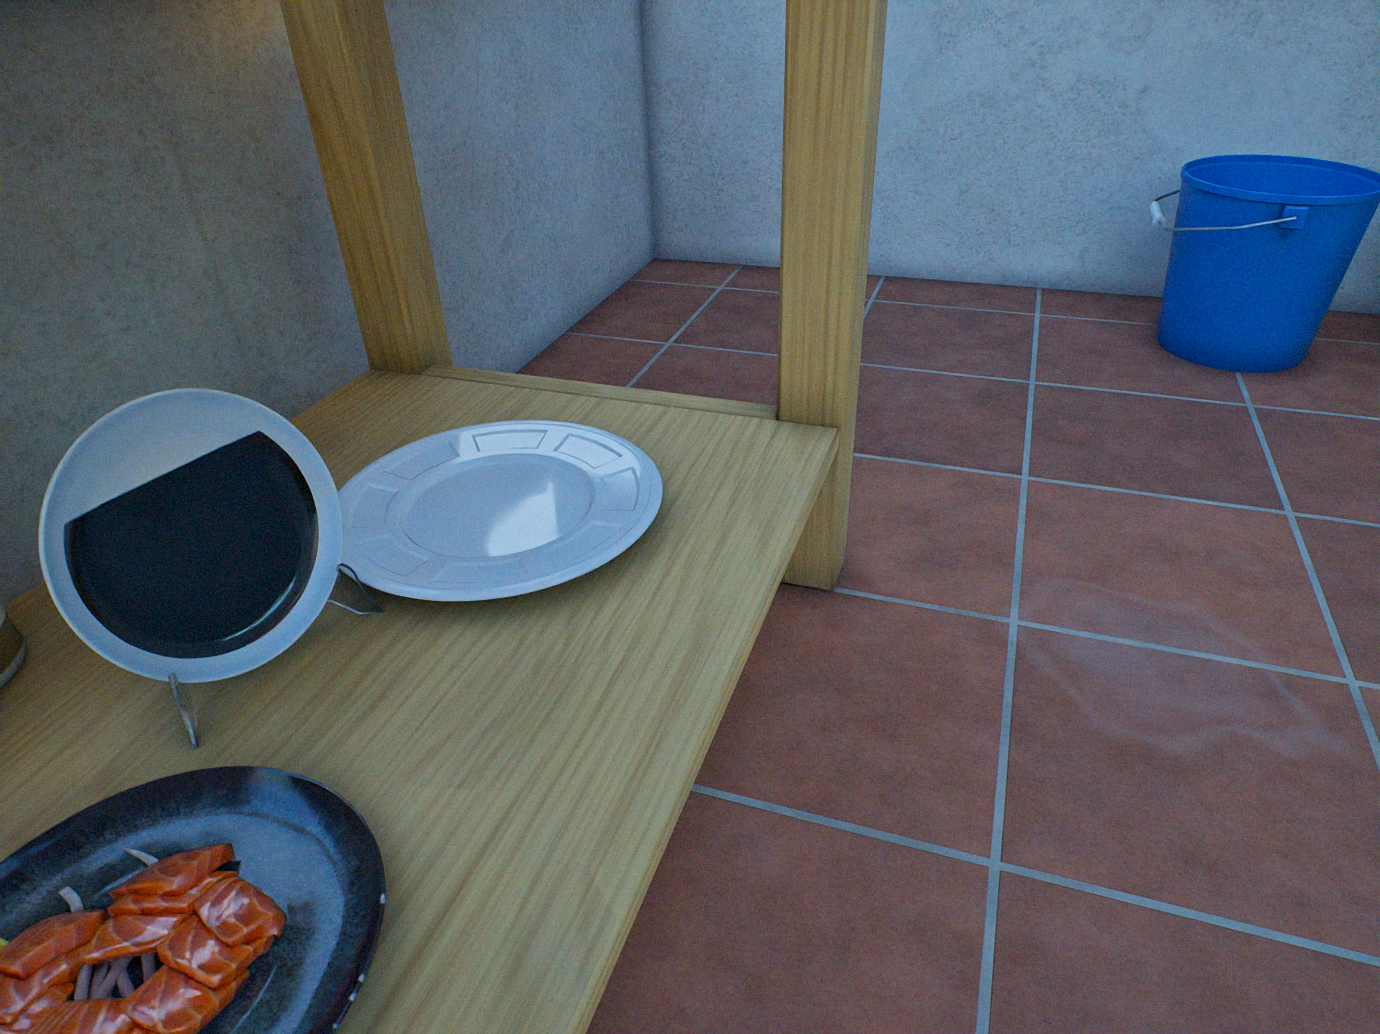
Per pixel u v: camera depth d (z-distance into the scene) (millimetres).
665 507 745
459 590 625
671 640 606
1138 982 605
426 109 1153
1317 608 922
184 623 553
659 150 1839
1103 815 718
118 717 560
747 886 674
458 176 1241
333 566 622
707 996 605
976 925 642
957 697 831
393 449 843
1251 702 816
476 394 939
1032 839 701
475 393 941
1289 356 1382
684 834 714
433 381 970
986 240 1727
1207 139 1526
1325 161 1396
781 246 784
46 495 483
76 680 589
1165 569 984
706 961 626
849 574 993
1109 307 1644
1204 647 878
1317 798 726
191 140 837
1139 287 1683
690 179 1850
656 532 715
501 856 468
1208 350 1403
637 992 609
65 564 497
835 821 720
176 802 490
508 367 1449
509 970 416
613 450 793
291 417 1013
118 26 755
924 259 1784
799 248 777
